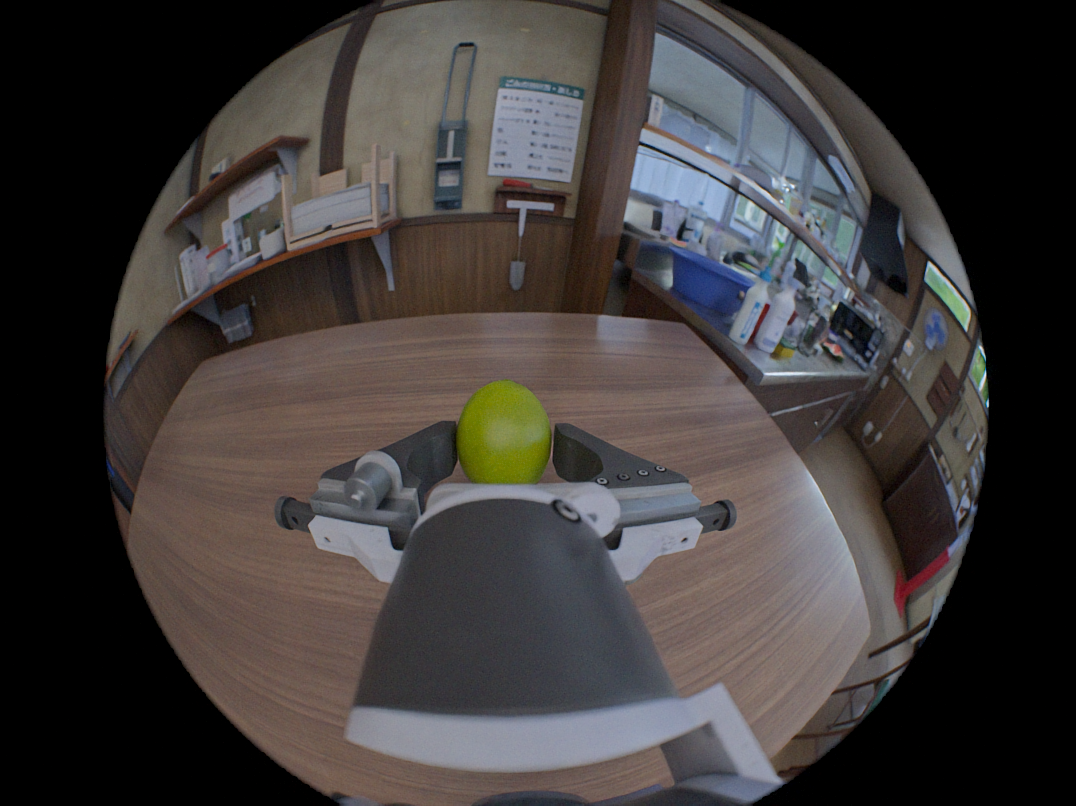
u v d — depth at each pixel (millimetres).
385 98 376
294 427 262
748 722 76
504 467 137
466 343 429
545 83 482
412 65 293
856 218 935
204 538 111
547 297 1187
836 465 1452
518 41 302
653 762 69
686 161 769
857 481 1328
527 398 153
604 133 587
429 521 53
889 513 947
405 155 593
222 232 369
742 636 153
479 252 963
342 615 141
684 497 91
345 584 161
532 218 906
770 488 284
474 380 366
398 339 422
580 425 329
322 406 295
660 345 509
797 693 77
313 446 250
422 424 300
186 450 164
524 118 593
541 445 146
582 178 807
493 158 694
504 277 1068
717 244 896
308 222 470
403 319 474
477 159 689
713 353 531
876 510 1077
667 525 83
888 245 579
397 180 655
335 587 156
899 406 1079
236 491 175
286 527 64
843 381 813
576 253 980
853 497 1202
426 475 124
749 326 498
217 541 121
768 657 128
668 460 305
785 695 83
